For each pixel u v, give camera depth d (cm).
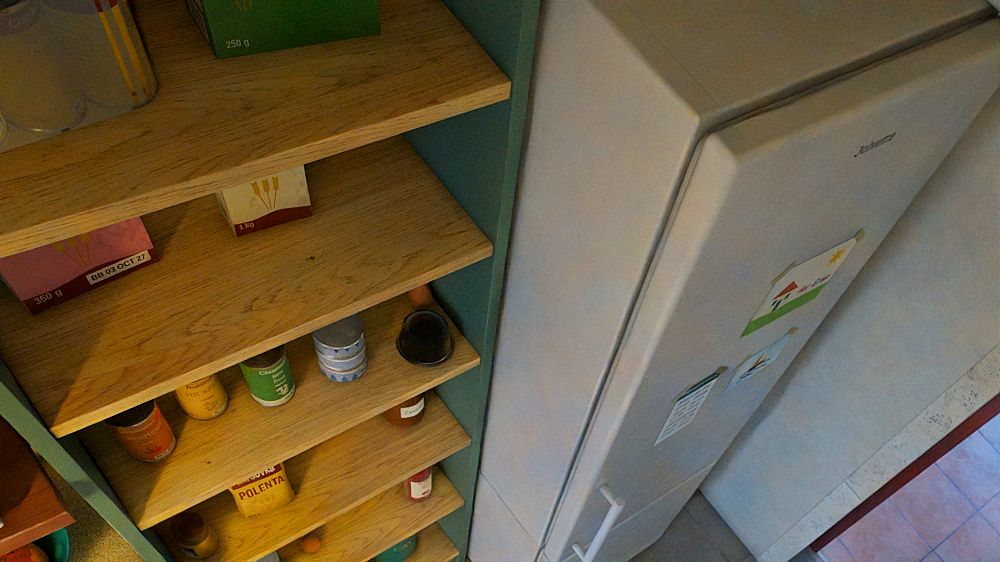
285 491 142.7
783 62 80.3
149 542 115.3
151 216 98.8
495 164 98.9
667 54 76.3
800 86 81.0
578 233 99.1
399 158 112.6
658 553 255.7
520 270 116.2
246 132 75.1
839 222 106.0
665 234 87.7
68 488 131.5
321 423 123.6
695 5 80.5
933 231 150.1
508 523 186.4
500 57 86.4
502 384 144.5
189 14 79.2
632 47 75.6
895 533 282.3
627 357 105.6
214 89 76.2
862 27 86.3
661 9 78.9
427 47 85.8
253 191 96.0
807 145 79.4
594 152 88.1
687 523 262.9
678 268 87.3
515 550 193.5
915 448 182.1
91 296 92.5
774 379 163.2
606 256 97.0
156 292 94.7
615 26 76.1
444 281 131.1
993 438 313.1
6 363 86.8
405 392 129.4
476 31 87.4
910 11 89.9
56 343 89.1
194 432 117.9
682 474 184.8
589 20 78.0
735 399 155.0
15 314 89.3
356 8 81.0
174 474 114.6
